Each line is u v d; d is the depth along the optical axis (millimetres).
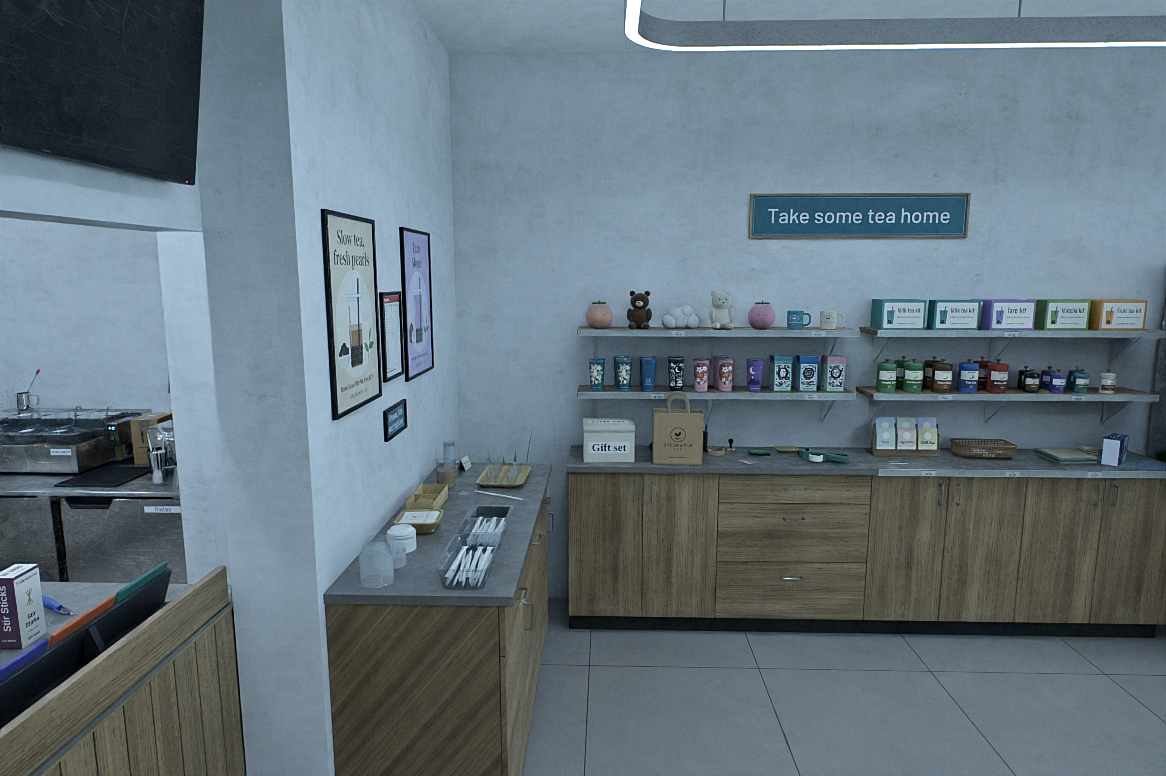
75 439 3722
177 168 1696
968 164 3762
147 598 1943
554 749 2865
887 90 3719
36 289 4030
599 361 3758
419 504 2780
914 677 3376
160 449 3459
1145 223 3779
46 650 1586
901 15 3210
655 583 3726
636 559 3709
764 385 3978
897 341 3917
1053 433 3967
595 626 3832
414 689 2170
